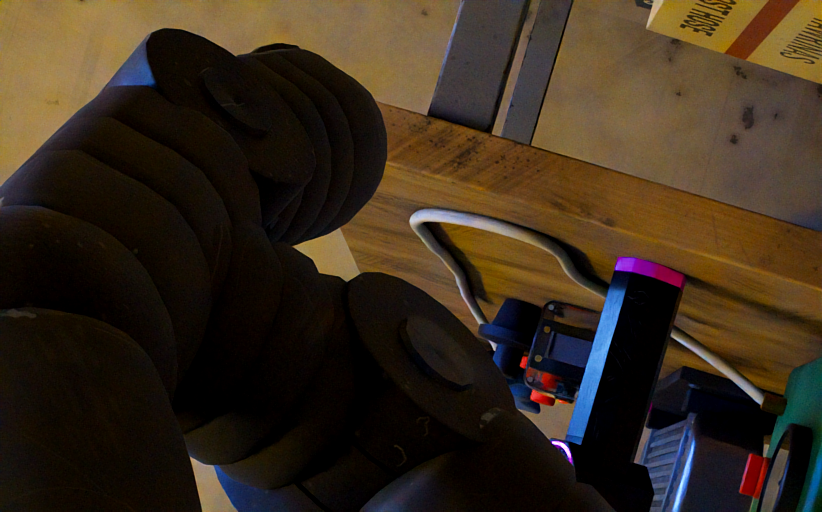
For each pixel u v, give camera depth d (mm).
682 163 3141
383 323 138
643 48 3152
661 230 1332
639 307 1425
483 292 1956
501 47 1352
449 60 1353
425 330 140
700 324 1697
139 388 107
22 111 3178
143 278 117
